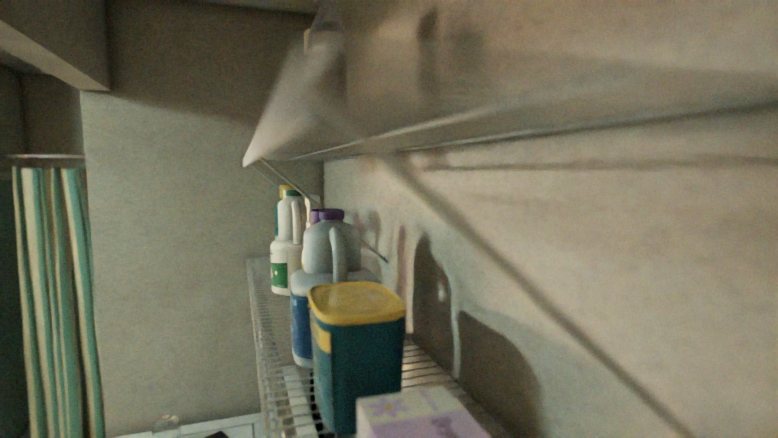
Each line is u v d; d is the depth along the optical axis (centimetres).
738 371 30.7
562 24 45.8
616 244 40.2
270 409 60.8
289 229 117.7
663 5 35.0
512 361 56.5
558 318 26.5
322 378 55.2
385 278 104.9
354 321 52.0
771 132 28.3
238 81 162.1
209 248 164.8
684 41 33.5
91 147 149.5
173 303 162.8
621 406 40.4
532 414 53.0
